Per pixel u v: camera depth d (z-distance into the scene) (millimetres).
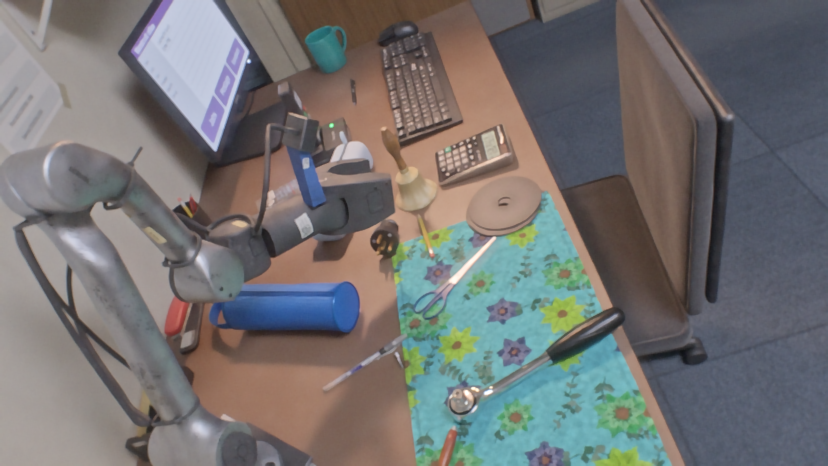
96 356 720
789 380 1378
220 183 1448
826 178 1707
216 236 777
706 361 1483
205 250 717
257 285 1018
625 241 1230
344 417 859
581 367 771
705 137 788
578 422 723
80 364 909
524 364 804
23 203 555
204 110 1315
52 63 1086
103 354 963
